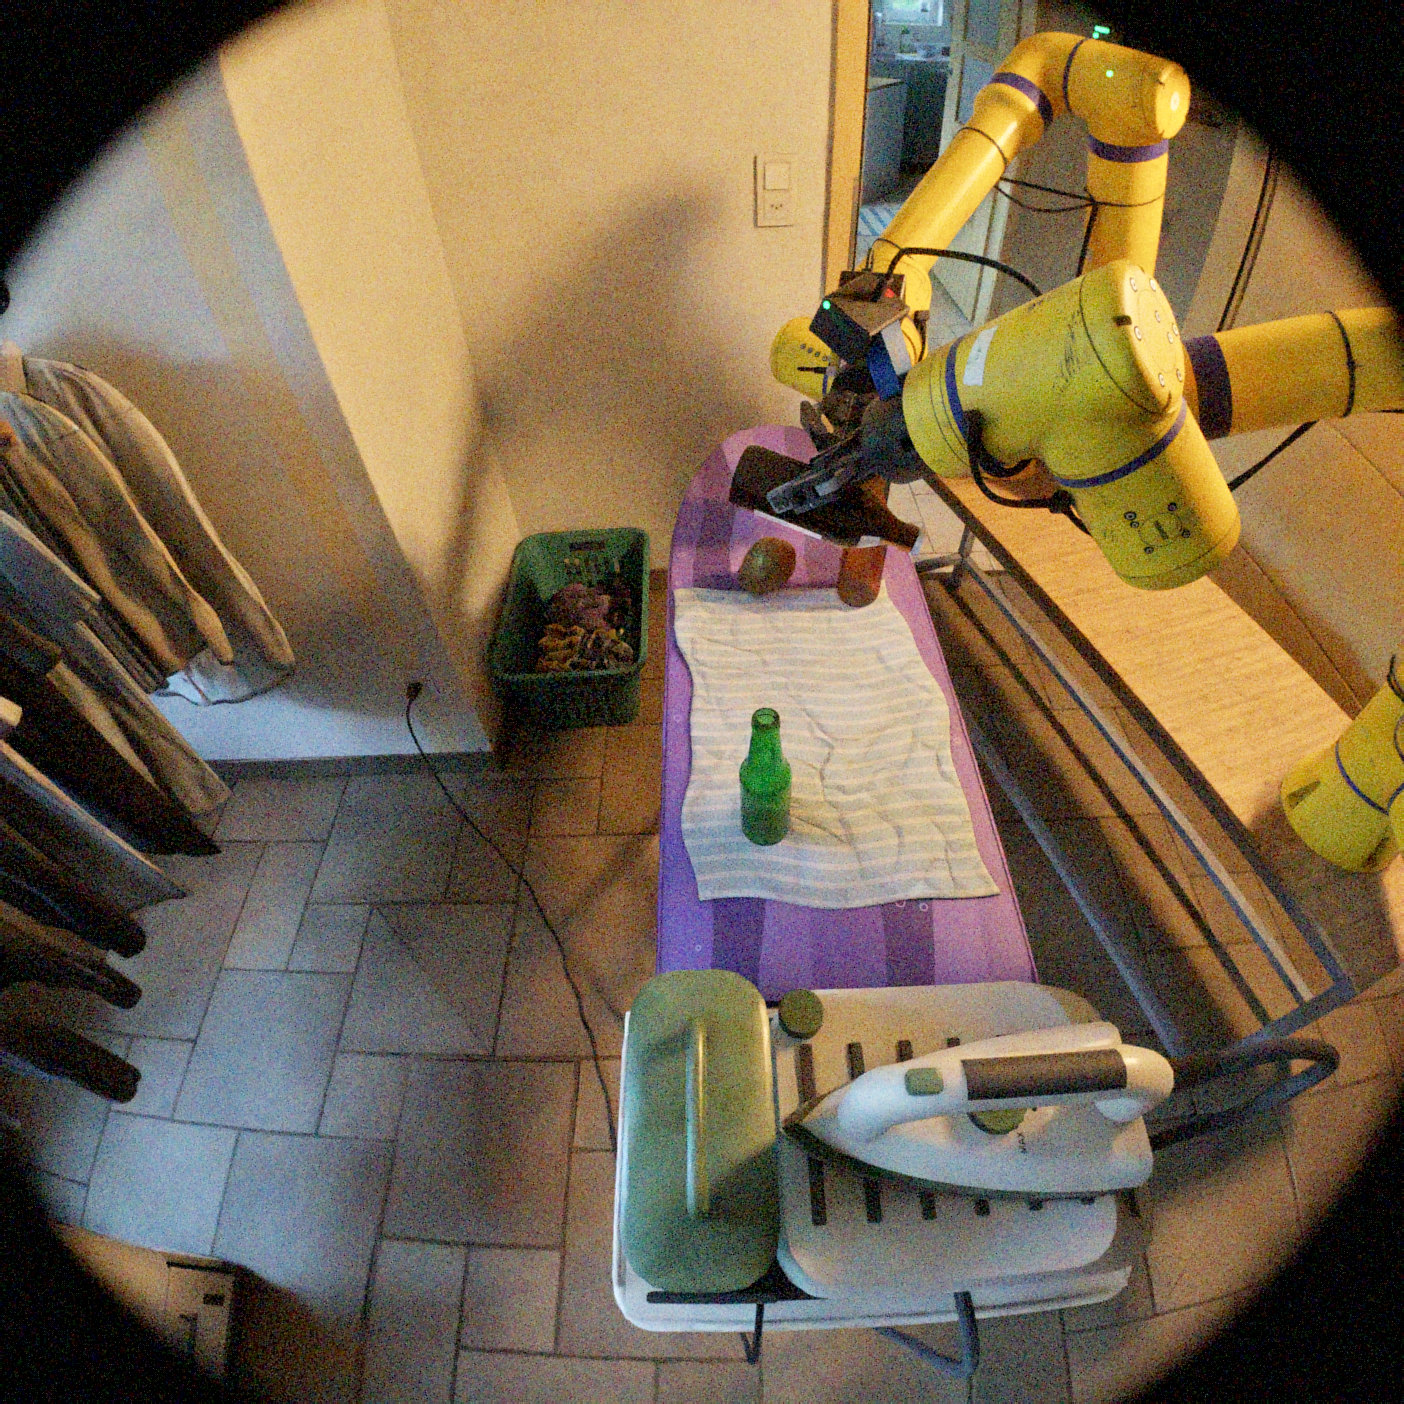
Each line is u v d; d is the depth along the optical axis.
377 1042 1.434
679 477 1.982
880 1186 0.468
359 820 1.792
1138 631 1.209
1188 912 1.492
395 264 1.276
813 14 1.168
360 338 1.149
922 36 5.143
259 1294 1.128
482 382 1.765
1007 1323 1.056
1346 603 1.320
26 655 0.769
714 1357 1.064
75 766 0.973
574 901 1.616
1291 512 1.452
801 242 1.510
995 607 2.141
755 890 0.747
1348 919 0.849
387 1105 1.352
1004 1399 0.977
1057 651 2.011
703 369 1.744
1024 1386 0.986
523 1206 1.230
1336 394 0.473
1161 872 1.558
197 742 1.788
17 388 0.911
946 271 3.734
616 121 1.325
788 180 1.401
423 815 1.790
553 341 1.687
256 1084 1.382
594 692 1.848
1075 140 2.632
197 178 0.816
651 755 1.866
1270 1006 1.341
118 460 1.027
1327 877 0.890
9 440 0.805
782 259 1.540
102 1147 1.290
